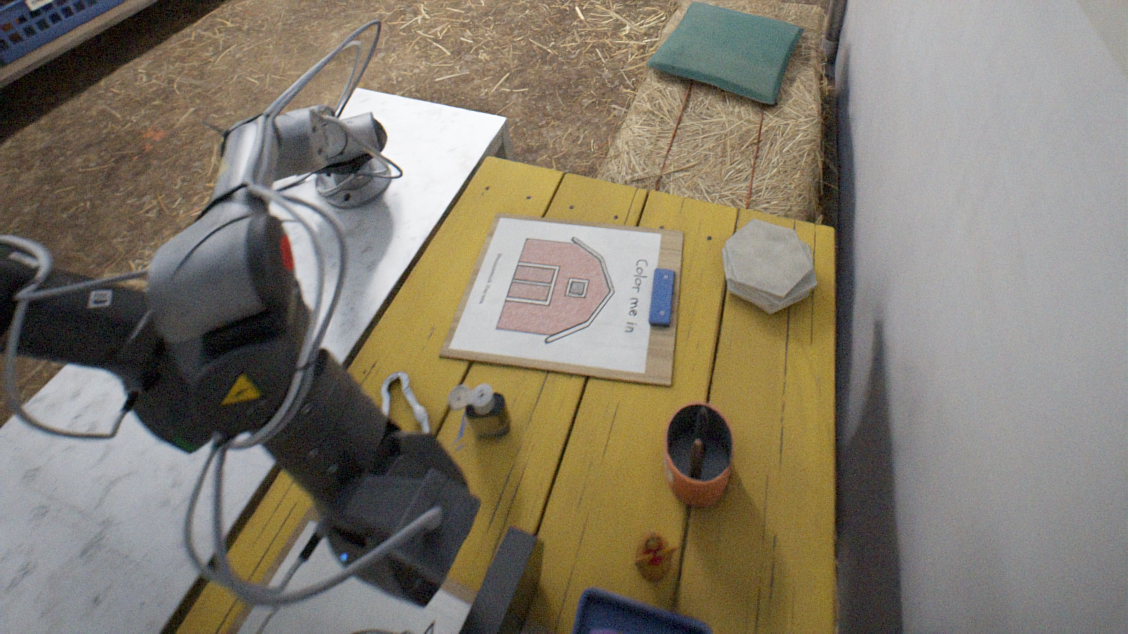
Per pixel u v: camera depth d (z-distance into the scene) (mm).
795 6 1748
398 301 814
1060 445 364
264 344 398
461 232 907
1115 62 364
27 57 1815
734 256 821
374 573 446
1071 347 367
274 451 413
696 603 560
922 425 627
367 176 964
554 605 560
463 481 496
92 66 2092
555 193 978
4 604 567
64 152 1746
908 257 776
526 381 727
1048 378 388
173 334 377
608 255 866
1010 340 450
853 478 920
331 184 966
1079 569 334
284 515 619
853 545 865
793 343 761
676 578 576
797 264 810
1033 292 426
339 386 441
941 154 692
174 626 566
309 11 2380
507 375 733
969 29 654
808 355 749
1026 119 479
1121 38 356
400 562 437
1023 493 403
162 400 523
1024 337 428
